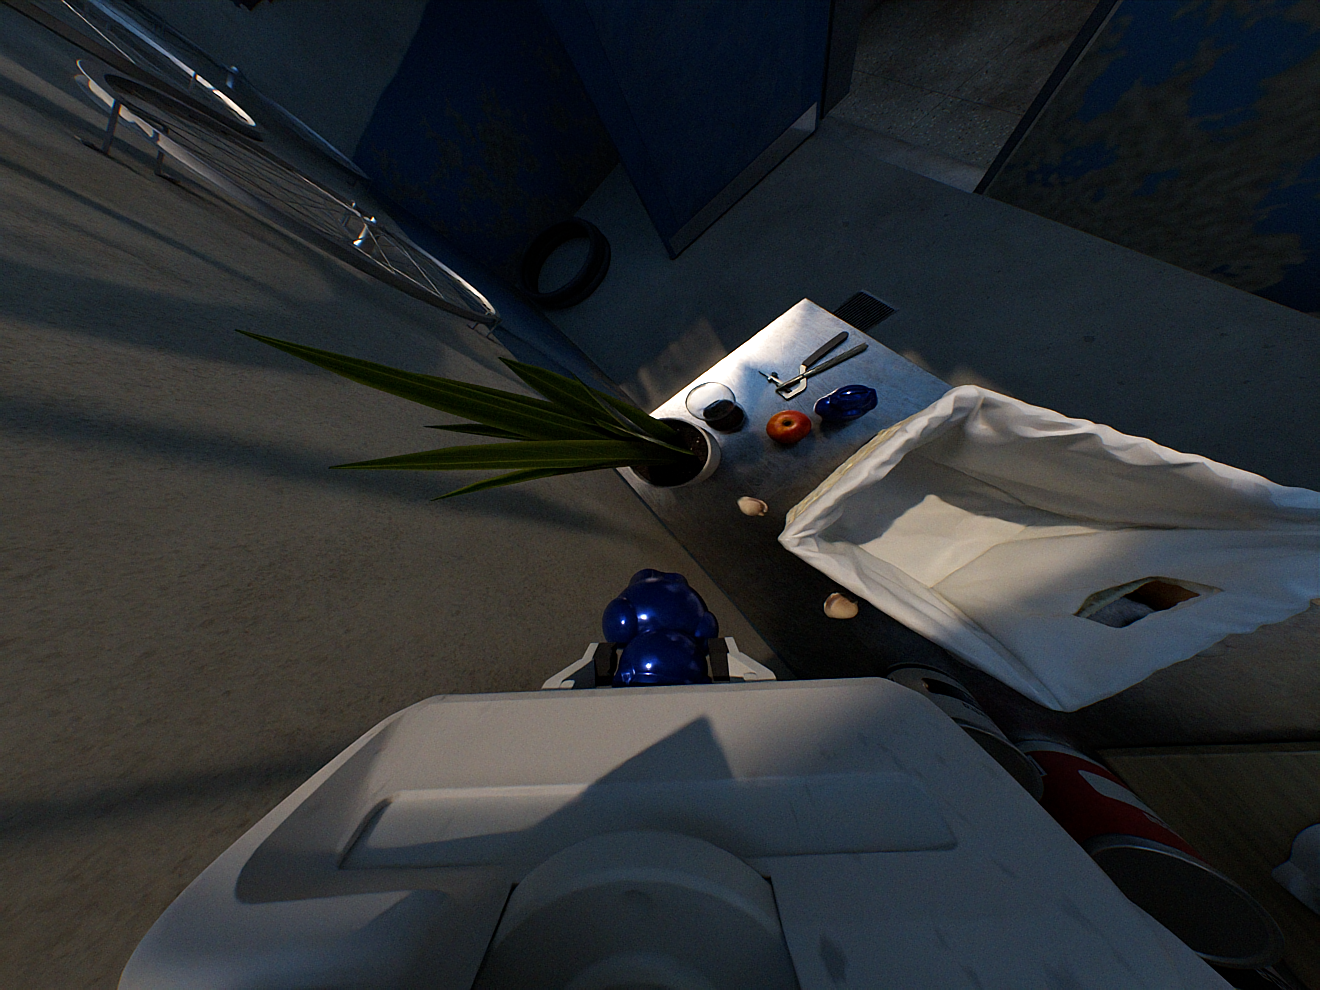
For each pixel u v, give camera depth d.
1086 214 0.910
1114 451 0.212
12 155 0.263
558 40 0.773
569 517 0.402
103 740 0.107
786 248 1.318
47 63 0.404
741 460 0.519
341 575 0.190
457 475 0.324
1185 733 0.315
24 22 0.445
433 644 0.194
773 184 1.353
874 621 0.431
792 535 0.291
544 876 0.054
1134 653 0.206
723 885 0.051
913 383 0.424
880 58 1.199
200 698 0.126
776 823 0.067
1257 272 0.776
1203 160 0.701
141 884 0.095
